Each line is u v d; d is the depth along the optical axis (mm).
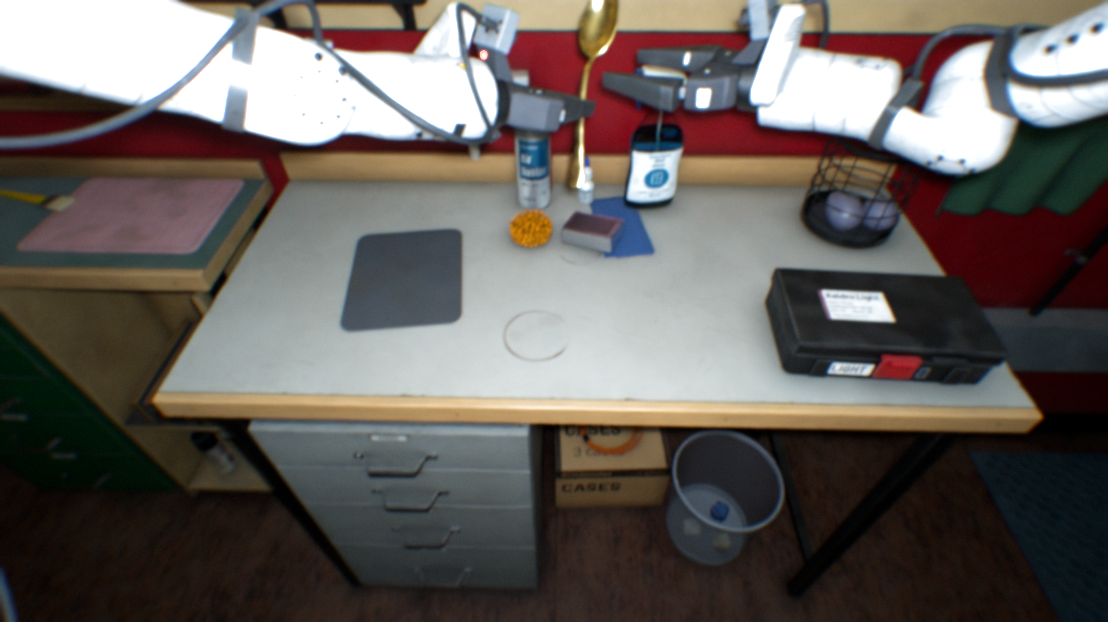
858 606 1401
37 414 1279
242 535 1525
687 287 913
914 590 1427
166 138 1087
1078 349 1385
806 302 788
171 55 331
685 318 865
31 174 1134
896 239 999
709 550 1381
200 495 1604
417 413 766
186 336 1406
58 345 1154
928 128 467
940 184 1123
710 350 820
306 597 1416
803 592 1394
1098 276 1290
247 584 1437
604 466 1429
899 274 828
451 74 477
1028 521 1544
